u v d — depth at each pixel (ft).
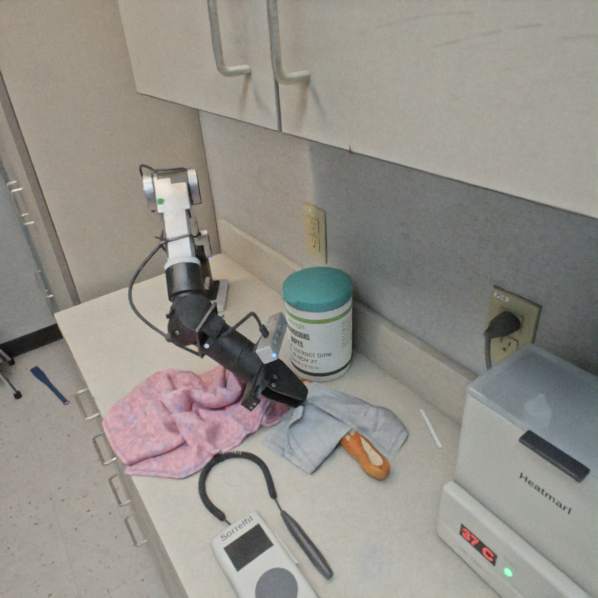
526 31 0.728
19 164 3.691
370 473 2.286
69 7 3.275
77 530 5.473
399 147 1.022
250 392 2.262
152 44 1.942
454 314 2.409
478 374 2.413
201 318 2.296
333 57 1.096
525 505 1.626
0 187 7.343
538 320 2.014
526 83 0.755
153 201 2.649
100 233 3.984
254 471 2.401
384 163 2.457
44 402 7.356
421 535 2.059
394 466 2.369
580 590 1.526
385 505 2.191
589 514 1.418
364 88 1.049
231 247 4.341
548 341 2.011
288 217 3.448
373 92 1.031
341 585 1.906
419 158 0.987
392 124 1.017
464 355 2.449
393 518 2.134
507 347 2.173
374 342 2.962
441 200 2.230
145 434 2.633
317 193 3.044
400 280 2.664
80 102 3.532
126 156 3.874
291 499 2.252
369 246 2.790
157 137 3.965
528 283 1.996
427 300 2.538
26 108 3.347
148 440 2.530
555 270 1.876
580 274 1.798
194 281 2.388
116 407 2.735
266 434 2.603
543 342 2.033
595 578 1.482
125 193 3.982
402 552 2.002
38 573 5.077
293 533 2.062
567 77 0.703
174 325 2.319
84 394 7.449
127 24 2.097
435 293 2.471
